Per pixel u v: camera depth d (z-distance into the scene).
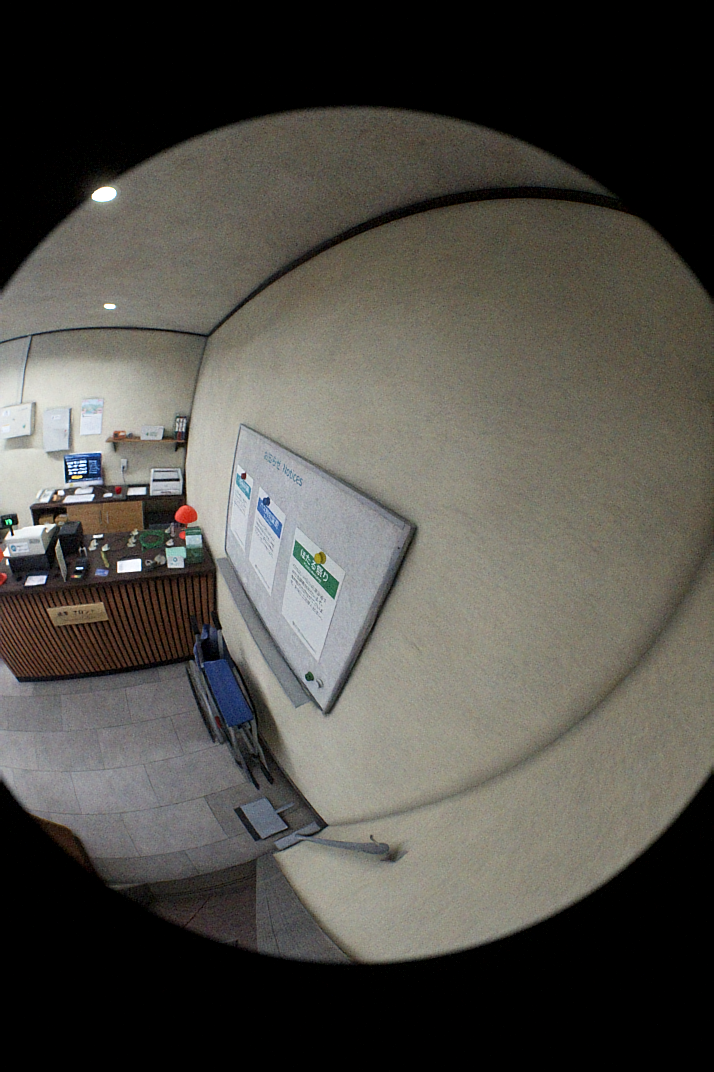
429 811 0.344
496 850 0.100
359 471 0.500
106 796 0.458
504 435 0.294
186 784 0.842
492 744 0.307
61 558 0.801
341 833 0.564
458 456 0.348
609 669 0.192
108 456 1.961
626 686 0.157
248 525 0.935
